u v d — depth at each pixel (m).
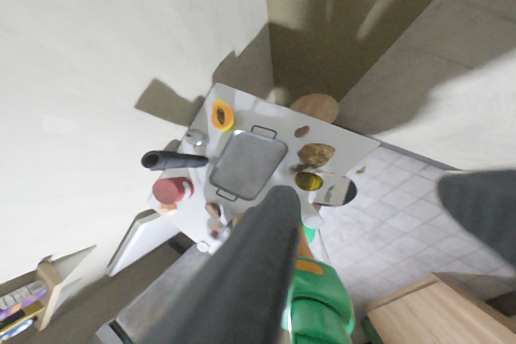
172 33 0.279
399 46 0.340
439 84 0.380
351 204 0.982
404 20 0.293
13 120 0.210
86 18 0.195
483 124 0.430
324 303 0.325
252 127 0.390
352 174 0.957
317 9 0.347
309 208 0.278
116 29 0.222
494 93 0.342
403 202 0.882
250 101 0.410
